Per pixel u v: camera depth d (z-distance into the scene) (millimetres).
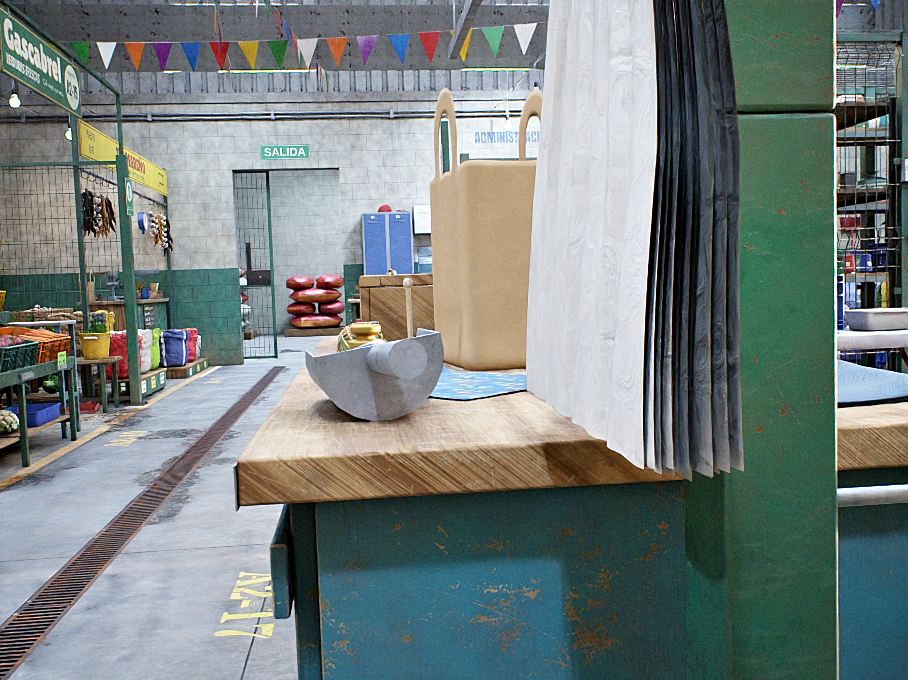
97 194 7579
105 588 2775
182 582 2807
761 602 441
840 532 605
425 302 1234
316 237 17991
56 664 2215
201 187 10721
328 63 10882
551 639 587
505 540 579
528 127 11119
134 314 7261
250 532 3358
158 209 10681
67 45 10555
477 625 580
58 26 10561
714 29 344
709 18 348
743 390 433
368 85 10996
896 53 4079
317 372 657
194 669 2157
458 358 1065
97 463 4843
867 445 581
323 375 658
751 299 430
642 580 591
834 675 448
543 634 586
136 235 10672
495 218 1010
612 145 385
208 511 3701
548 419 648
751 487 437
